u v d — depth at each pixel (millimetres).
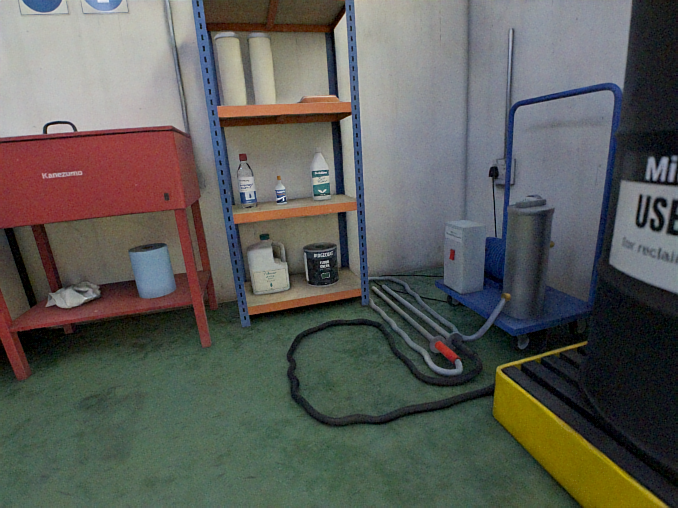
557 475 720
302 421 964
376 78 1772
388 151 1892
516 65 1559
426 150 1951
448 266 1491
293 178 1788
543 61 1415
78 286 1380
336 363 1231
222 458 853
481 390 1006
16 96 1377
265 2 1348
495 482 739
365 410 991
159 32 1464
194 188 1473
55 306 1363
